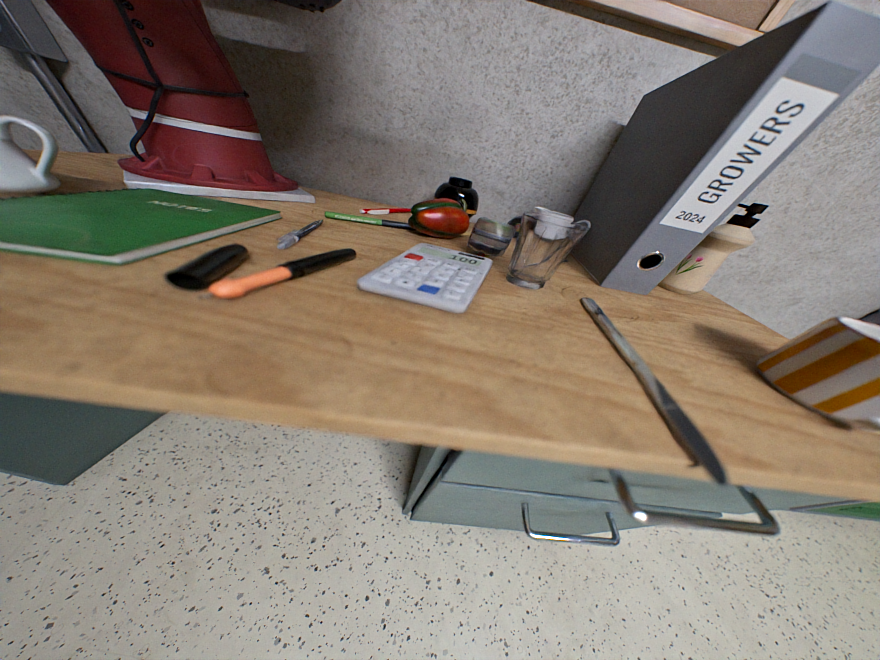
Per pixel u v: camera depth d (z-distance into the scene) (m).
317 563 0.500
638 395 0.176
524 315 0.244
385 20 0.389
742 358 0.259
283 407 0.118
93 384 0.110
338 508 0.581
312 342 0.157
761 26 0.361
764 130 0.235
